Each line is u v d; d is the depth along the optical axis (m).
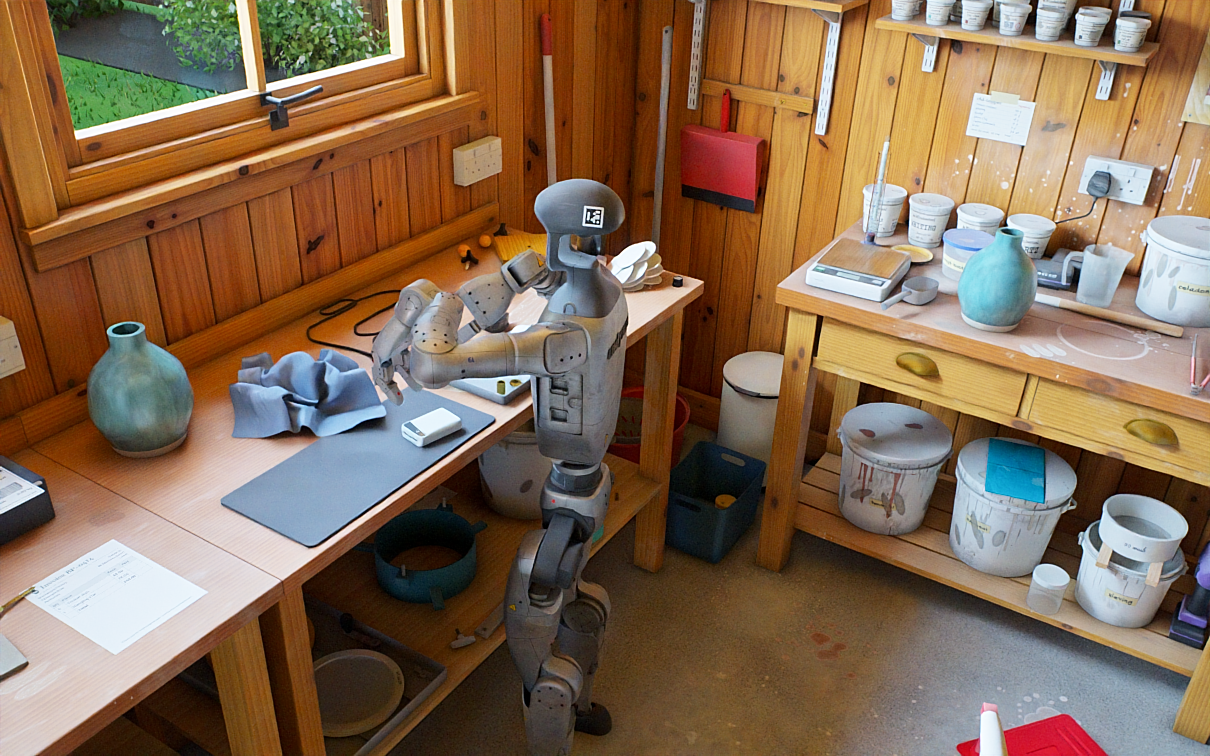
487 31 2.485
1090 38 2.293
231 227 2.013
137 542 1.561
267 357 1.970
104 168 1.777
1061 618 2.576
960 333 2.293
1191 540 2.814
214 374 2.000
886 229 2.764
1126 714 2.486
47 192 1.666
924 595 2.830
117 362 1.678
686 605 2.761
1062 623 2.566
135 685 1.321
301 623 1.629
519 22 2.578
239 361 2.048
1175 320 2.368
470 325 1.867
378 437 1.823
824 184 2.952
